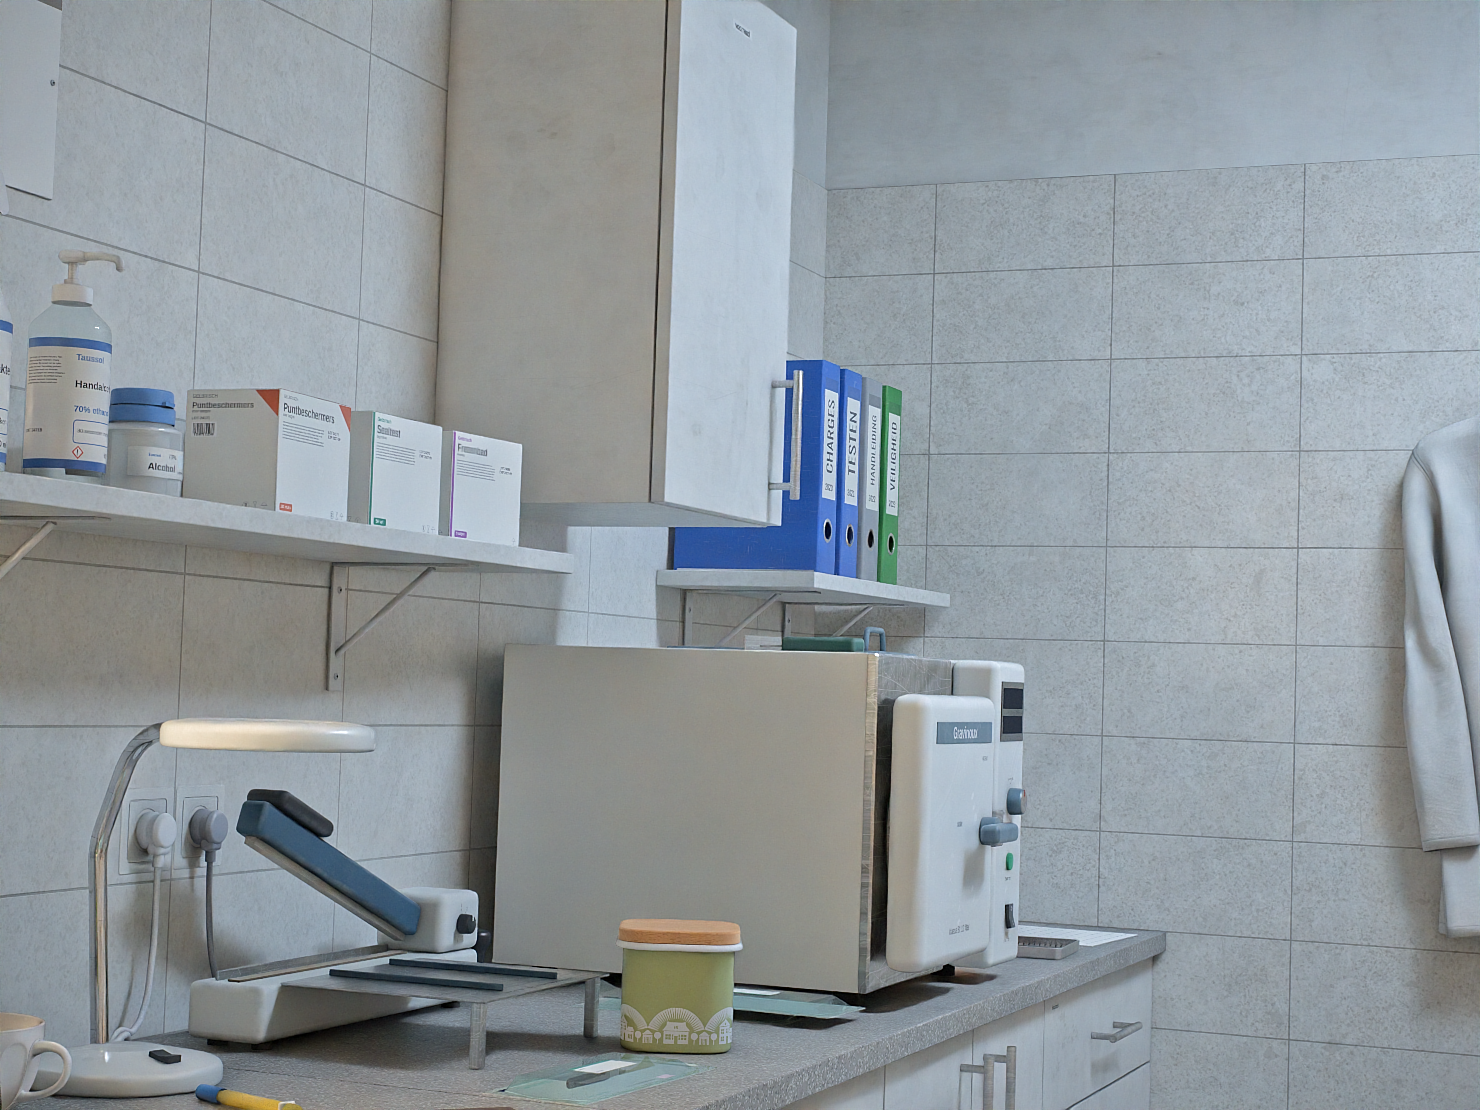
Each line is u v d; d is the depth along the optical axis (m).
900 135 3.955
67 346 1.974
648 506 2.715
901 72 3.962
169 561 2.311
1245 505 3.684
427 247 2.765
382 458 2.385
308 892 2.542
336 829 2.592
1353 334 3.638
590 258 2.713
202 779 2.363
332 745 1.901
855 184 3.980
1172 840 3.692
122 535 2.203
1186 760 3.692
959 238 3.894
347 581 2.609
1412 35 3.642
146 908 2.281
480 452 2.575
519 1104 1.988
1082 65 3.842
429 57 2.766
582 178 2.724
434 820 2.789
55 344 1.973
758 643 2.893
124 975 2.250
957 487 3.867
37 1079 1.970
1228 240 3.722
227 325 2.397
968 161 3.906
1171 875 3.689
